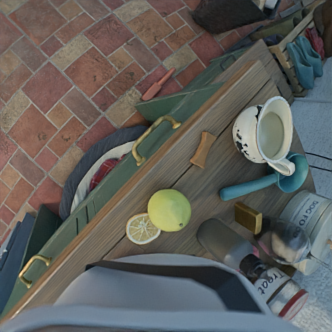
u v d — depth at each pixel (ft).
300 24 2.702
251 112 0.878
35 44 2.702
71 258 0.858
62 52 2.948
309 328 1.135
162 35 3.536
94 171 3.340
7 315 0.841
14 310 0.826
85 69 3.199
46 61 2.884
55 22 2.716
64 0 2.655
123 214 0.910
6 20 2.425
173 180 0.966
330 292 1.192
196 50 3.869
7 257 1.968
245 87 1.006
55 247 1.290
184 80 3.935
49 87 3.033
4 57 2.541
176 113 1.560
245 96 1.018
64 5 2.680
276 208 1.337
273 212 1.333
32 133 3.101
